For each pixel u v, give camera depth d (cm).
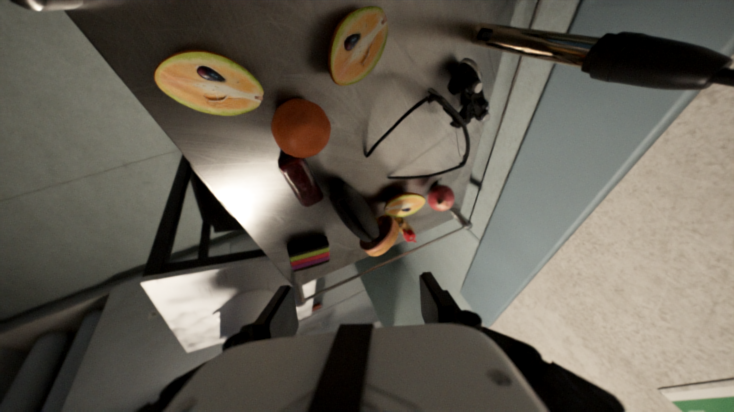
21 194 88.6
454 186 49.4
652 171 28.9
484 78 34.4
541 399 8.0
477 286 75.0
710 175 24.8
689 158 25.7
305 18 21.7
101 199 100.5
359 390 5.5
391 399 5.6
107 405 83.2
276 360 7.0
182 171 76.7
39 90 74.0
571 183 36.3
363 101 29.2
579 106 31.6
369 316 94.3
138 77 19.8
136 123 88.8
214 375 6.7
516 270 55.2
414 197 41.4
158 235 56.1
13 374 115.0
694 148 25.2
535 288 54.6
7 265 102.3
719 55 14.5
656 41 16.4
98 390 86.8
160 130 93.2
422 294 14.1
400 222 48.6
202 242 96.9
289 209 35.5
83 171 91.7
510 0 28.4
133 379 88.1
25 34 66.3
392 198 41.2
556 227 41.4
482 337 7.3
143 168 99.3
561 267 46.0
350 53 22.5
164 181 106.0
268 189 31.8
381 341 7.4
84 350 108.5
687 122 24.9
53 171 88.1
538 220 44.4
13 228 94.5
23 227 95.6
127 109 85.2
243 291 61.6
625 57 17.4
